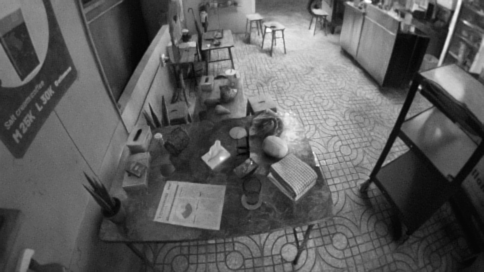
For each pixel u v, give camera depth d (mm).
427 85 932
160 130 1246
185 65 3479
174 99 2799
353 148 2016
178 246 1476
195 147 1134
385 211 1509
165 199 915
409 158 1615
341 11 3880
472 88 875
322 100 2590
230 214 860
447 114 871
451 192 861
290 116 1259
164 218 850
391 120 2260
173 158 1089
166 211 874
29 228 521
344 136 2140
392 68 2426
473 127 695
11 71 495
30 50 580
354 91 2702
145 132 1136
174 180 993
